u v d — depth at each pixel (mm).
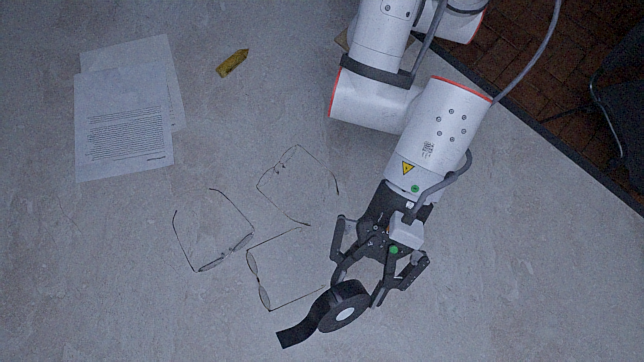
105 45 908
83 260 751
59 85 867
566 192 866
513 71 1894
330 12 981
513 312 775
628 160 1246
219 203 806
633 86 1358
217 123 863
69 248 757
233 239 784
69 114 846
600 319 781
